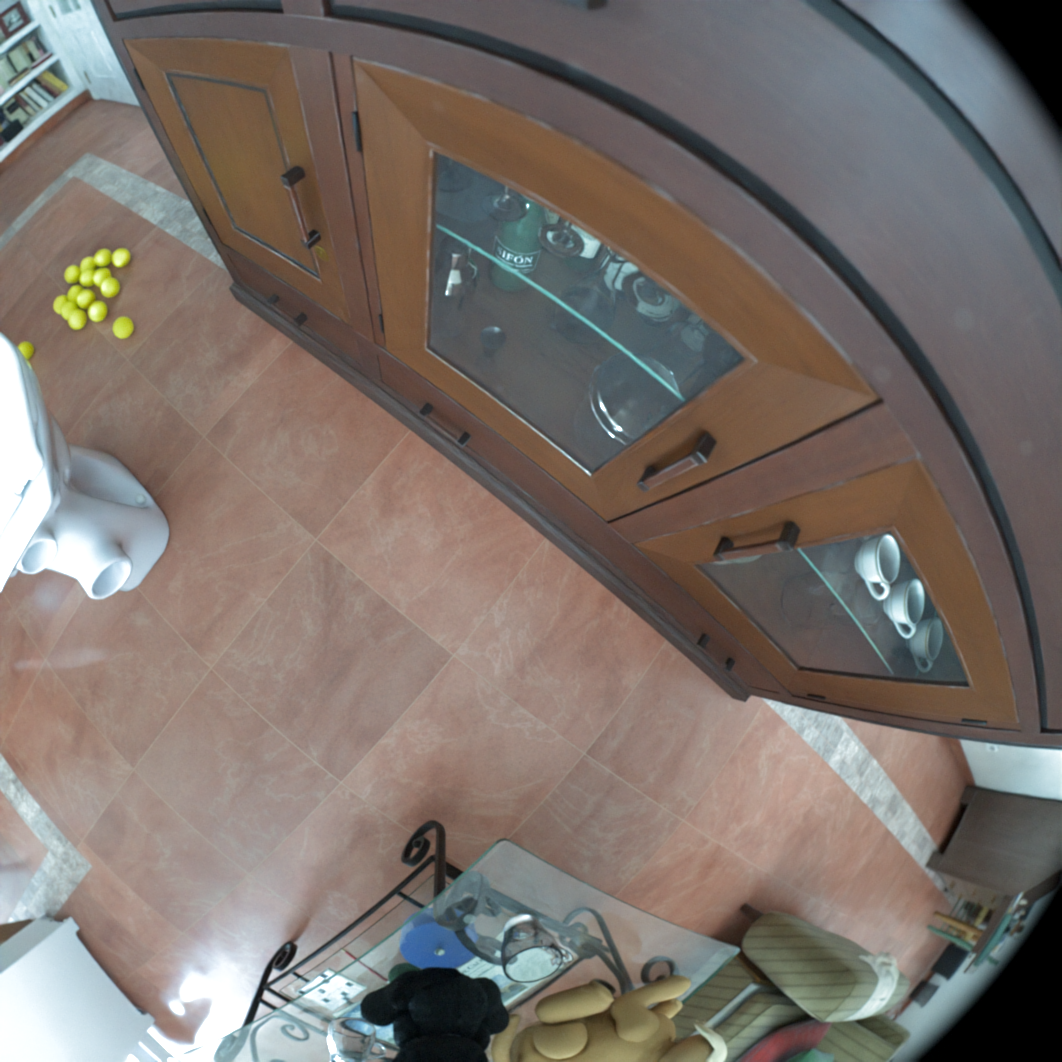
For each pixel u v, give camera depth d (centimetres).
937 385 15.3
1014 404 9.5
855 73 6.6
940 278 10.8
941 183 7.0
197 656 95.3
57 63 113.8
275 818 88.1
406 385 88.1
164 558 99.5
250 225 72.4
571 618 97.8
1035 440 8.6
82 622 95.9
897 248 12.3
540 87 20.7
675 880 83.4
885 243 12.8
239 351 109.7
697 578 66.5
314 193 49.3
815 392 25.4
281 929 81.0
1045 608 10.0
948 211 7.7
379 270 57.0
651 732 92.5
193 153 57.1
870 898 71.6
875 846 78.3
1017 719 14.3
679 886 82.9
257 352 109.5
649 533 65.3
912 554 25.7
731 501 43.5
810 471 30.7
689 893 82.1
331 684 94.8
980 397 12.1
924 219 9.4
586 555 93.9
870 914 68.8
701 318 30.0
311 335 101.1
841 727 90.2
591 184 26.2
